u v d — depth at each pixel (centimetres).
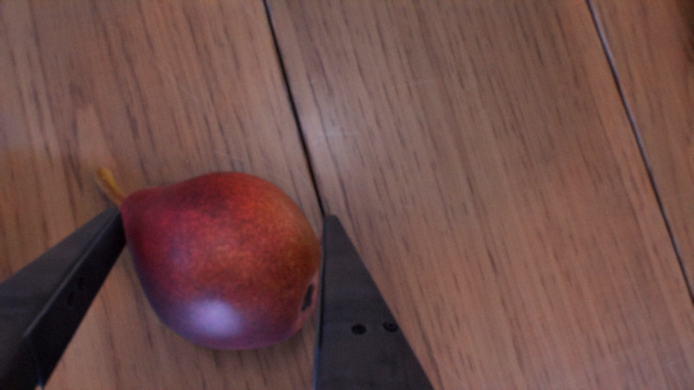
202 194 18.8
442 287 24.8
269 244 18.4
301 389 24.0
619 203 25.8
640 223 25.7
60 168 24.9
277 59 26.1
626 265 25.4
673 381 24.7
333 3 26.6
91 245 17.5
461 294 24.8
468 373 24.4
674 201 25.9
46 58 25.6
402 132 25.8
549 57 26.7
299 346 24.2
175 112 25.5
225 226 18.1
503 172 25.7
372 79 26.1
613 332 24.9
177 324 18.7
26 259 24.2
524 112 26.2
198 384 23.8
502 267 25.1
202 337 18.9
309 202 25.1
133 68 25.7
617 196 25.8
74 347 23.8
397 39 26.4
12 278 15.6
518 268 25.1
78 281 16.5
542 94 26.4
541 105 26.3
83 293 16.8
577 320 24.9
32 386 14.2
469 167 25.7
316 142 25.6
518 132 26.0
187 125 25.4
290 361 24.1
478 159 25.8
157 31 26.0
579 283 25.1
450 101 26.1
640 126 26.4
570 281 25.1
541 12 27.0
